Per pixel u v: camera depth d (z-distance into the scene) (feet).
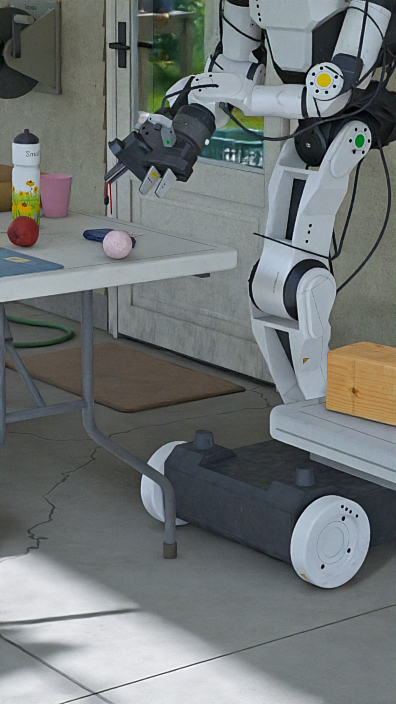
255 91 12.551
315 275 13.240
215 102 12.572
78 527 14.312
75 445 16.482
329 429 8.319
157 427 17.063
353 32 12.372
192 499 13.832
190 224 19.177
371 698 11.250
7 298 11.593
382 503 13.509
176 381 18.540
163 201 19.491
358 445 8.135
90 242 12.895
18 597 12.860
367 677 11.556
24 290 11.656
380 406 8.384
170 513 13.551
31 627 12.328
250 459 14.206
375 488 13.514
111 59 19.984
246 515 13.352
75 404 12.842
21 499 14.978
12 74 20.604
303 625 12.386
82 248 12.668
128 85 19.678
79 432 16.888
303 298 13.207
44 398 18.045
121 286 20.334
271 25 13.064
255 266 13.523
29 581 13.165
